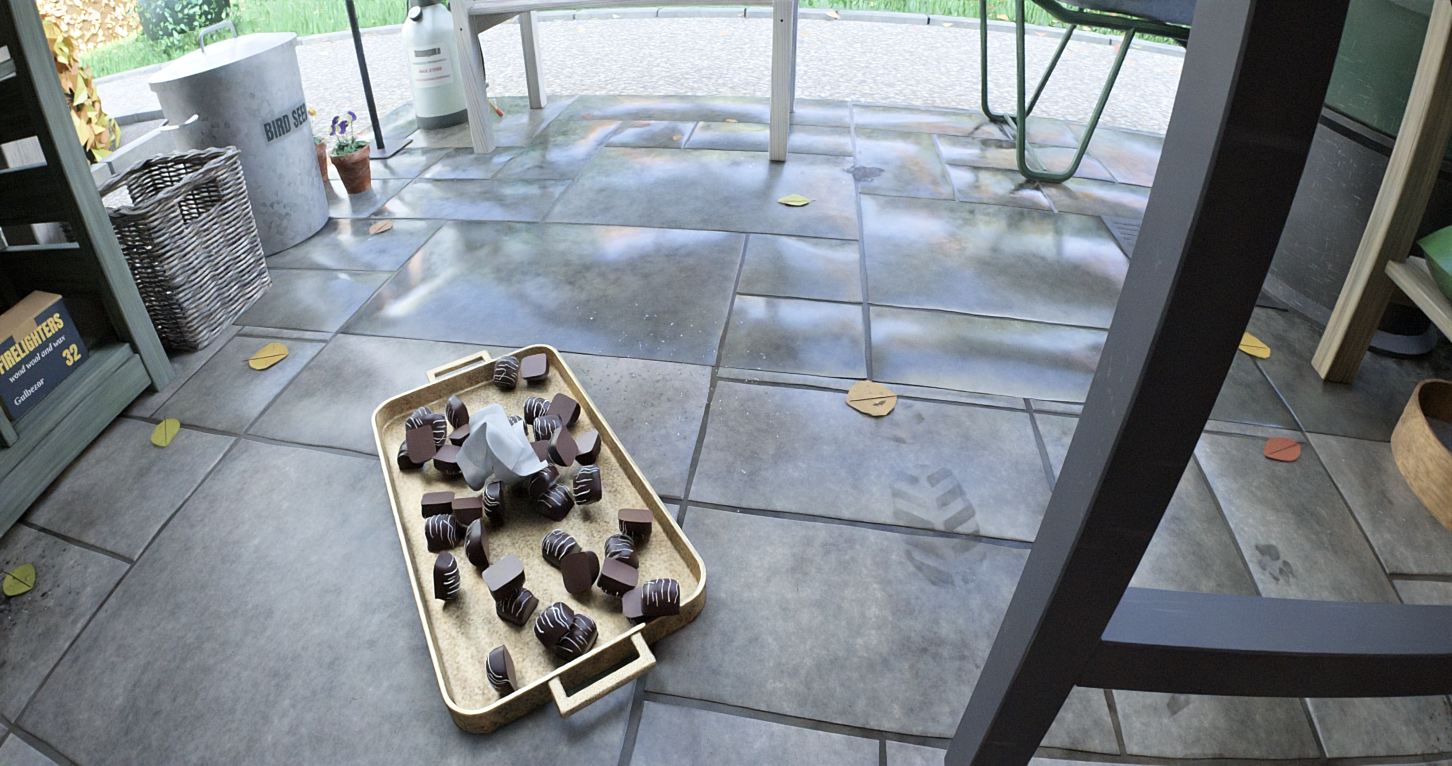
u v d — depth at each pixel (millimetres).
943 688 567
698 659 603
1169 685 349
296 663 606
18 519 759
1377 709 482
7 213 858
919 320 1014
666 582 598
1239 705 517
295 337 1064
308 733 552
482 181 1549
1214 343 236
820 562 680
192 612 649
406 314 1096
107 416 871
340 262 1267
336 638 628
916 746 530
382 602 661
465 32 1533
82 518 757
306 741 546
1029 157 1566
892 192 1398
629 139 1724
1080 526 302
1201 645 330
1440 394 737
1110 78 1317
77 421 819
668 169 1541
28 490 742
